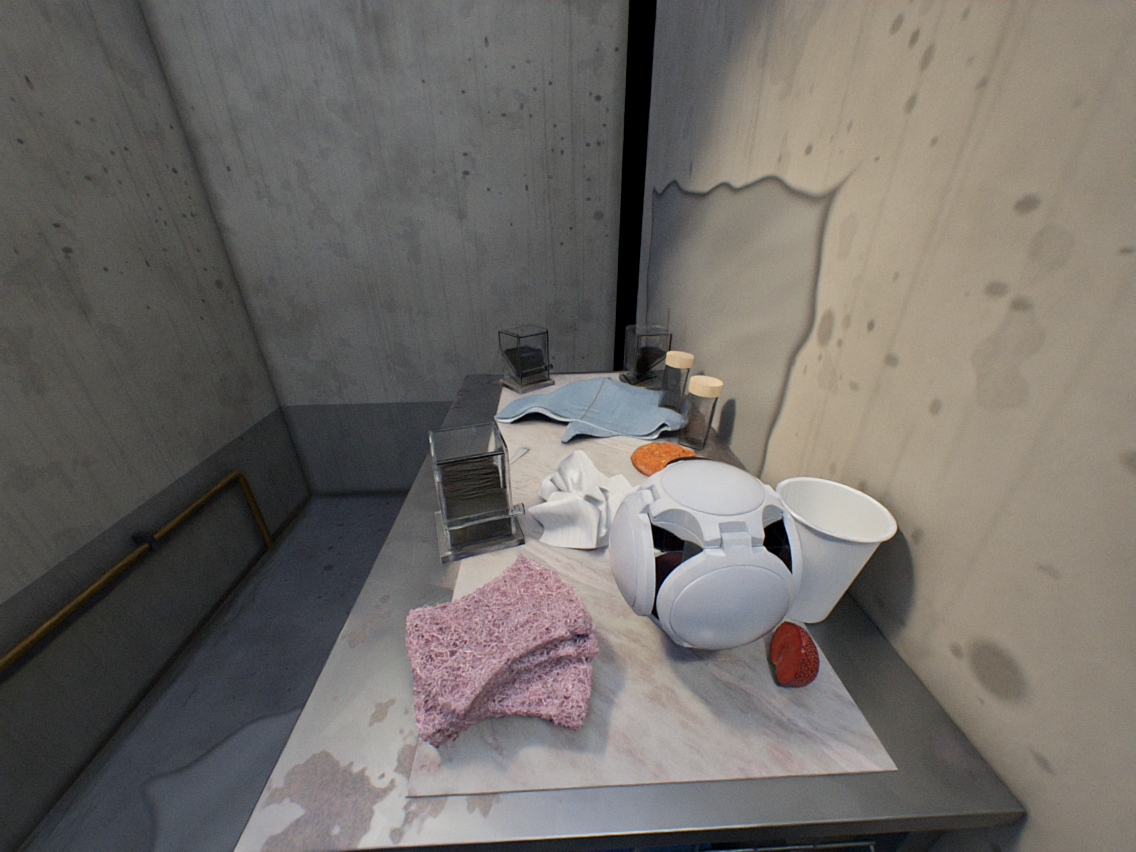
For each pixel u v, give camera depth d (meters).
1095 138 0.224
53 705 1.015
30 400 0.989
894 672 0.345
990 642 0.286
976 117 0.284
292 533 1.887
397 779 0.284
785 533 0.290
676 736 0.303
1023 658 0.266
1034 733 0.261
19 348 0.972
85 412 1.106
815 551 0.345
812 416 0.471
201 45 1.345
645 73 1.159
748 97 0.593
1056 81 0.240
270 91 1.404
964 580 0.303
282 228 1.590
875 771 0.283
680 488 0.287
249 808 1.000
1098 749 0.230
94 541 1.118
